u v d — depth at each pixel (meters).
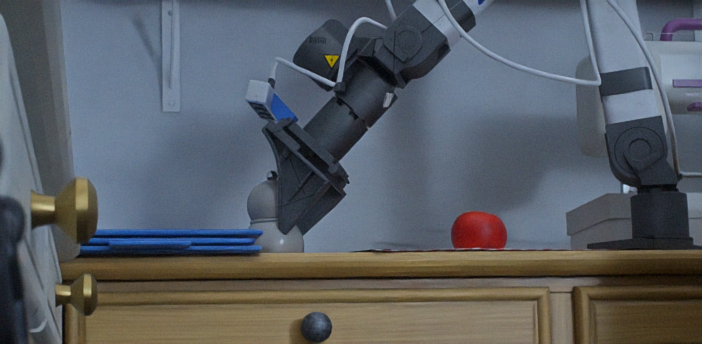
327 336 1.583
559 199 2.213
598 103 1.913
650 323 1.659
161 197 2.136
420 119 2.203
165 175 2.141
